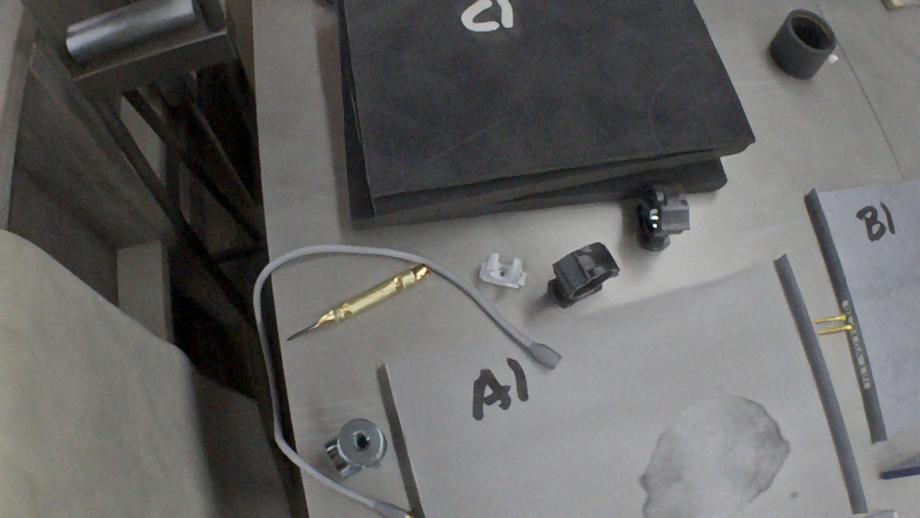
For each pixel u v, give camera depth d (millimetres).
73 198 860
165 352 860
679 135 541
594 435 517
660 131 541
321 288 551
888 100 650
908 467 467
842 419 508
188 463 821
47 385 512
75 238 895
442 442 512
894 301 565
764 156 612
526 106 544
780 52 638
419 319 545
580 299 550
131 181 886
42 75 619
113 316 705
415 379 528
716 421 523
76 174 807
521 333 534
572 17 580
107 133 1074
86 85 635
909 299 566
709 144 542
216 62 679
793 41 610
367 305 537
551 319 549
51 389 519
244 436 1190
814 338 536
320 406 518
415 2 580
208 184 1070
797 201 597
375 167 521
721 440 518
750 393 532
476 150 528
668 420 523
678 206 518
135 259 1035
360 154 567
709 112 551
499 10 579
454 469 505
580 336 544
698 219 585
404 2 579
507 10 578
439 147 528
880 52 675
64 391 545
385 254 558
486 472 505
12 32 559
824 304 562
